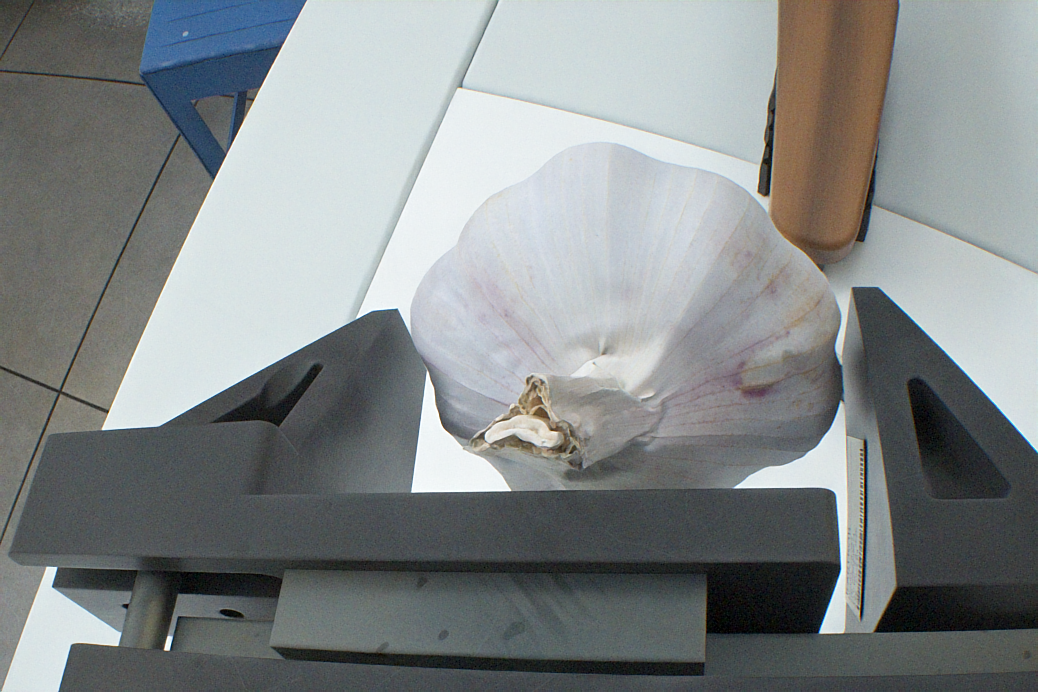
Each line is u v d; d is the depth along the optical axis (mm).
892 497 92
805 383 104
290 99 366
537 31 331
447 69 342
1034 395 246
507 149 329
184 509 94
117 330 1489
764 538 71
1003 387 251
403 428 135
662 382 101
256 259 359
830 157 248
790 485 276
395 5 356
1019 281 252
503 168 328
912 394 101
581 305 103
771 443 108
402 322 135
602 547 76
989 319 255
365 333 128
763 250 99
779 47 260
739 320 99
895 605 91
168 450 99
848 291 276
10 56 1731
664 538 74
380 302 337
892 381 99
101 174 1564
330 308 343
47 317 1551
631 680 70
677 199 101
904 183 271
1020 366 249
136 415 367
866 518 106
